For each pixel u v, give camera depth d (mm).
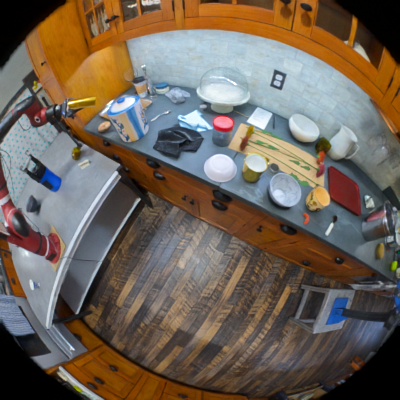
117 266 1241
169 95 800
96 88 692
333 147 555
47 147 993
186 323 1023
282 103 664
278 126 699
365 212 477
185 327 1003
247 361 771
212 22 240
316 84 438
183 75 795
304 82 474
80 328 718
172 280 1204
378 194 515
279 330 917
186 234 1380
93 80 625
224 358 818
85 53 410
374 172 510
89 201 720
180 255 1300
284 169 581
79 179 787
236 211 745
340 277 811
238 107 762
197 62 666
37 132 778
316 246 592
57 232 631
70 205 711
